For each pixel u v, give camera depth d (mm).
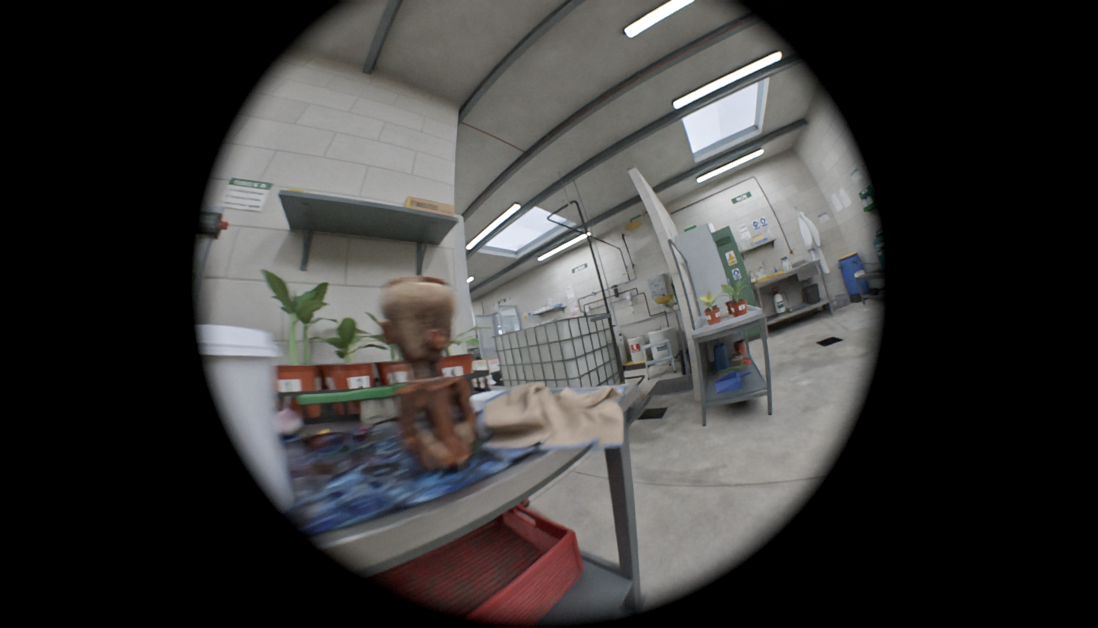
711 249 2075
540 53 1102
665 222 2193
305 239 512
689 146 2271
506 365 2495
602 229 4749
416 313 173
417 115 1059
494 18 756
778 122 1436
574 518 644
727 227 2698
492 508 122
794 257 2072
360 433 225
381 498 92
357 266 670
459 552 336
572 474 1067
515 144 2125
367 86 783
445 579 220
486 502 122
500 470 159
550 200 3368
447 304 198
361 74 746
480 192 2825
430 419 165
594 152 2421
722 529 294
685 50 928
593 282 5128
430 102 1172
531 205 3276
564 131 1916
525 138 2064
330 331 529
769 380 812
